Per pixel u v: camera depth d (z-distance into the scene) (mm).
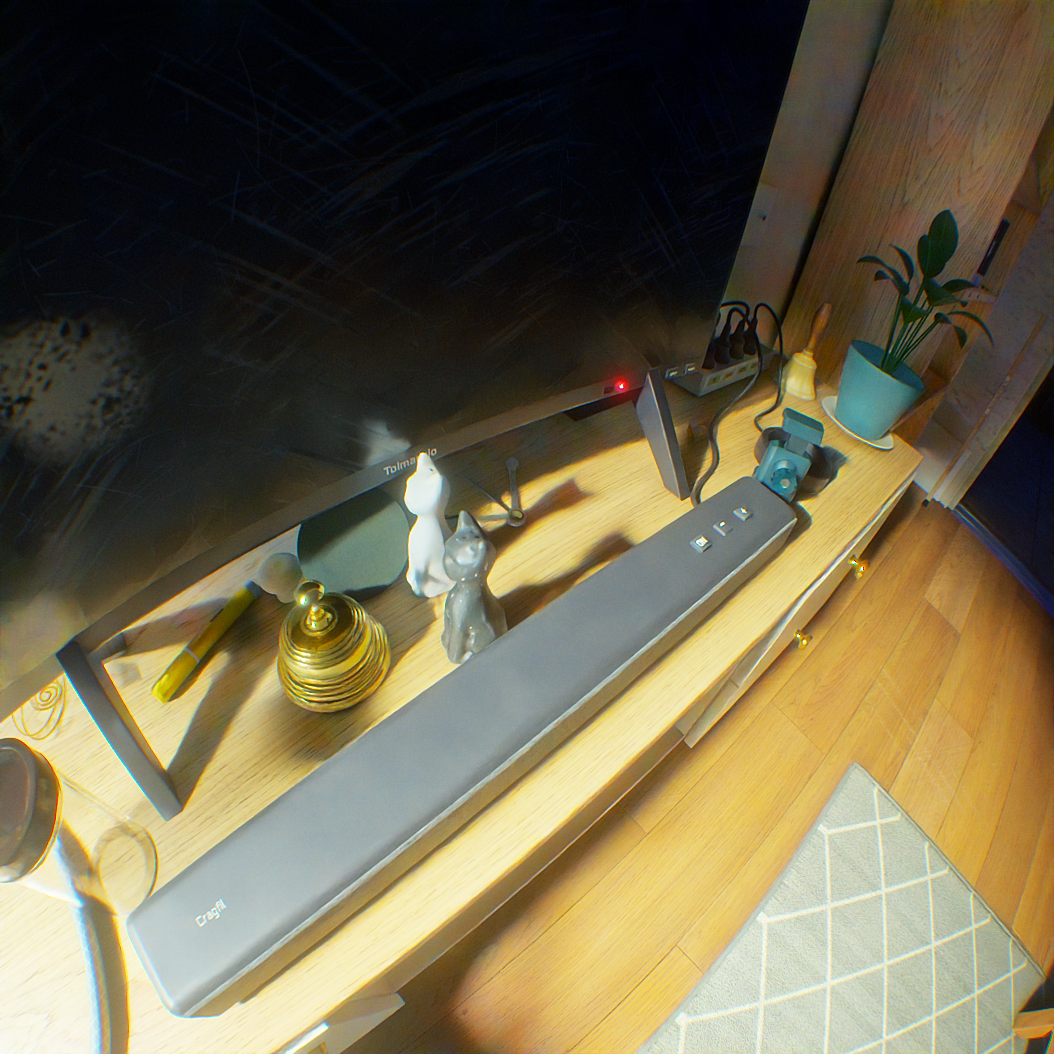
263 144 134
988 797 958
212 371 207
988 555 1474
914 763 981
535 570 445
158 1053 221
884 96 417
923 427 1352
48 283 114
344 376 266
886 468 648
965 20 223
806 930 780
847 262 697
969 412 1298
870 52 372
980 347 1134
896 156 487
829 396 708
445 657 392
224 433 238
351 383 273
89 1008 213
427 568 395
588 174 246
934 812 924
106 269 130
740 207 338
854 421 651
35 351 128
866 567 663
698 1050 670
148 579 261
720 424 619
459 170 202
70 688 333
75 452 177
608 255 314
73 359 146
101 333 149
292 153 146
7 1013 198
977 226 471
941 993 720
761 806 897
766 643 588
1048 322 893
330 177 167
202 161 123
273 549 428
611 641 347
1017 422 2589
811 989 726
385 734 295
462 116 174
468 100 167
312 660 330
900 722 1032
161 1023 232
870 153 515
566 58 166
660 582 379
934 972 743
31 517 176
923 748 1004
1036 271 826
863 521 560
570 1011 695
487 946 733
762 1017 701
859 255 670
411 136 171
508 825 334
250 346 212
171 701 343
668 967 741
